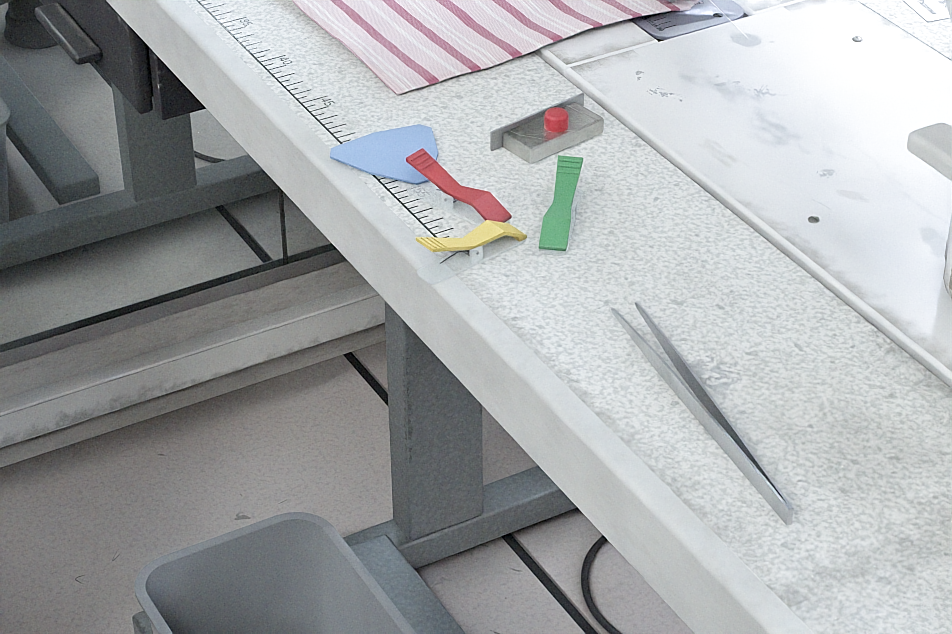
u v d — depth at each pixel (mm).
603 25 1113
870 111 1048
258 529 1723
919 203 978
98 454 2041
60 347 1985
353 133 1038
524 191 994
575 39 1112
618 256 948
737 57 1094
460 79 1083
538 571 1906
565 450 861
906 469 824
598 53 1099
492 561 1912
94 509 1975
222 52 1109
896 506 806
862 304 912
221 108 1116
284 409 2097
